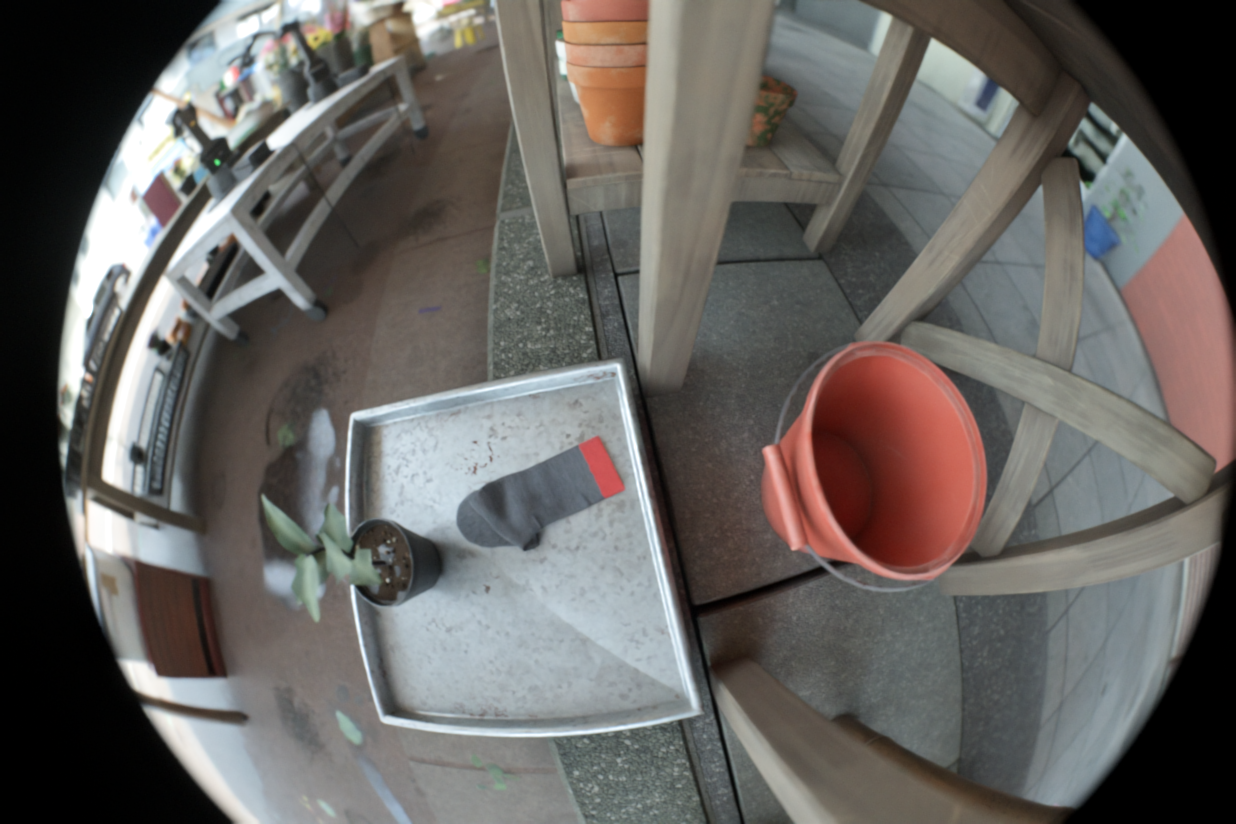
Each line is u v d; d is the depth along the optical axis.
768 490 0.391
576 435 0.402
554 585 0.337
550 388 0.422
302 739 0.273
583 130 0.453
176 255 0.271
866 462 0.435
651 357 0.375
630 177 0.407
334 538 0.216
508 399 0.416
